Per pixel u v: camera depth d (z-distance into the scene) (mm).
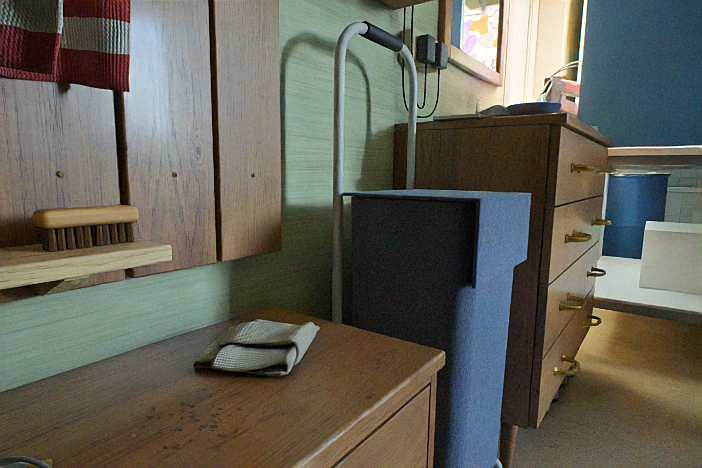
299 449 366
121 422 402
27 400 439
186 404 434
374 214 704
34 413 415
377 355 558
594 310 2248
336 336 622
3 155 414
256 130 662
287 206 777
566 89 1769
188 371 507
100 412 418
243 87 634
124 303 555
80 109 464
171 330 613
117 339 552
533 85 2508
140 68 511
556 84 1748
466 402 682
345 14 858
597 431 1178
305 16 769
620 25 1514
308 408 430
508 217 710
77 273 379
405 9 999
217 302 673
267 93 673
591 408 1295
